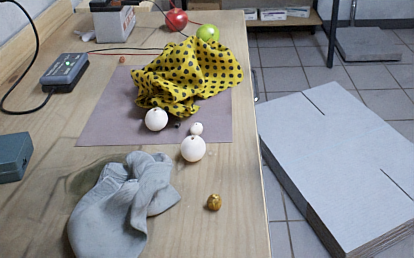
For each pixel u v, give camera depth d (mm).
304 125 1891
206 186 588
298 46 2907
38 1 1079
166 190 563
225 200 563
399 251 1383
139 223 506
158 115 691
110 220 516
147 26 1160
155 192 535
